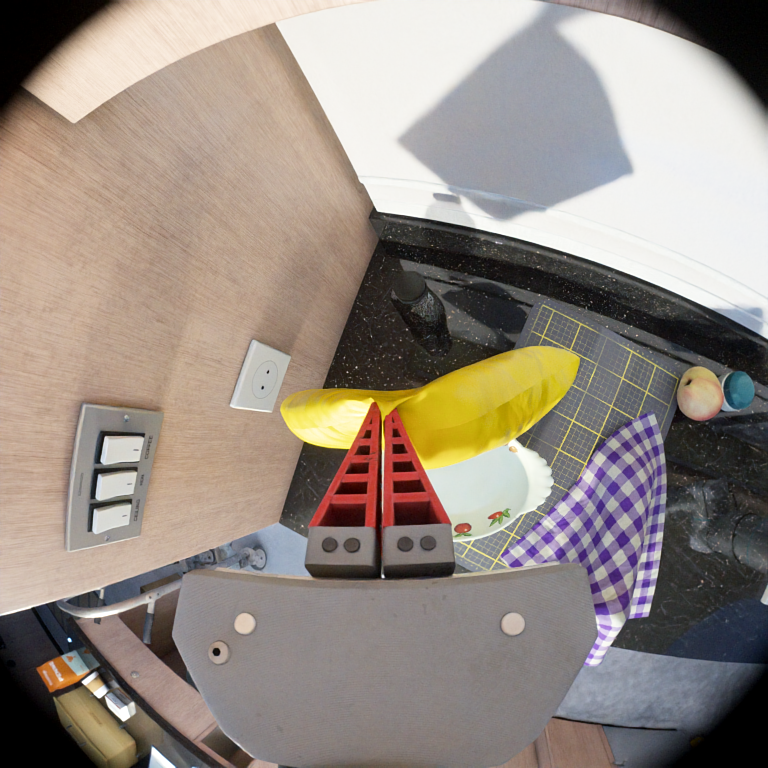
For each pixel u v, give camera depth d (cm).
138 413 24.2
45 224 12.6
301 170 33.6
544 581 6.9
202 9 5.1
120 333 21.2
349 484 10.9
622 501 36.5
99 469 21.0
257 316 36.7
